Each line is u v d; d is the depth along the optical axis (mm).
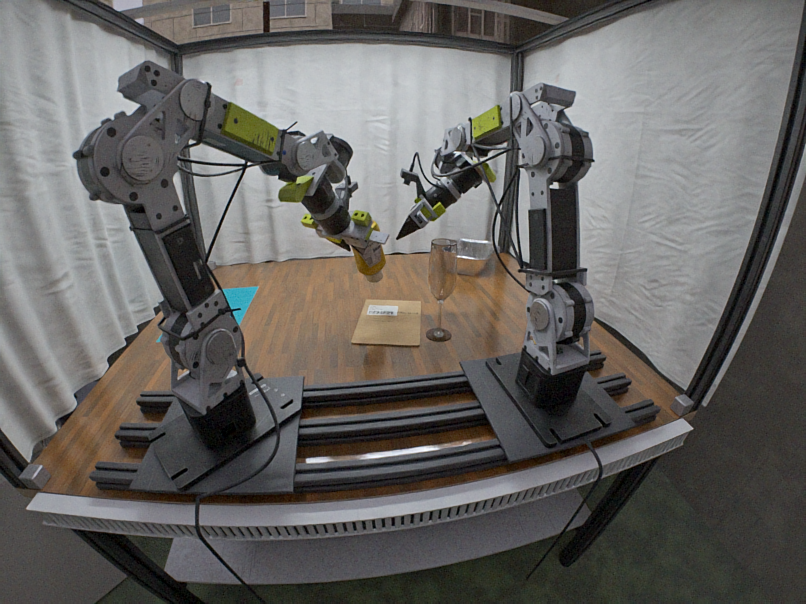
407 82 995
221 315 360
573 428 425
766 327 693
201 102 269
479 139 541
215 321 353
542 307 437
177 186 952
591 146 381
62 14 373
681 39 430
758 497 664
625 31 543
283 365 629
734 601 585
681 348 543
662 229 582
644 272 648
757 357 720
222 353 366
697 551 752
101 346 585
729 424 802
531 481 402
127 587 652
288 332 740
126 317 679
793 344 611
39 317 419
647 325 650
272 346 687
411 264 1151
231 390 390
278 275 1054
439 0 646
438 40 903
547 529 735
